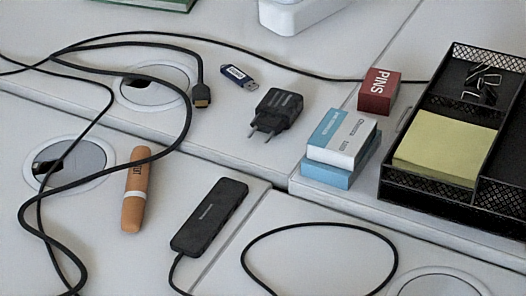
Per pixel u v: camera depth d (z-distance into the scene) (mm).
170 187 868
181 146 903
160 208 848
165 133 904
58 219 842
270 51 1001
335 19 1043
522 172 790
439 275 768
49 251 808
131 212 824
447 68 906
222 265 786
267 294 761
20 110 963
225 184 854
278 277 774
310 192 834
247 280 773
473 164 778
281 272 778
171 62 989
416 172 788
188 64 988
